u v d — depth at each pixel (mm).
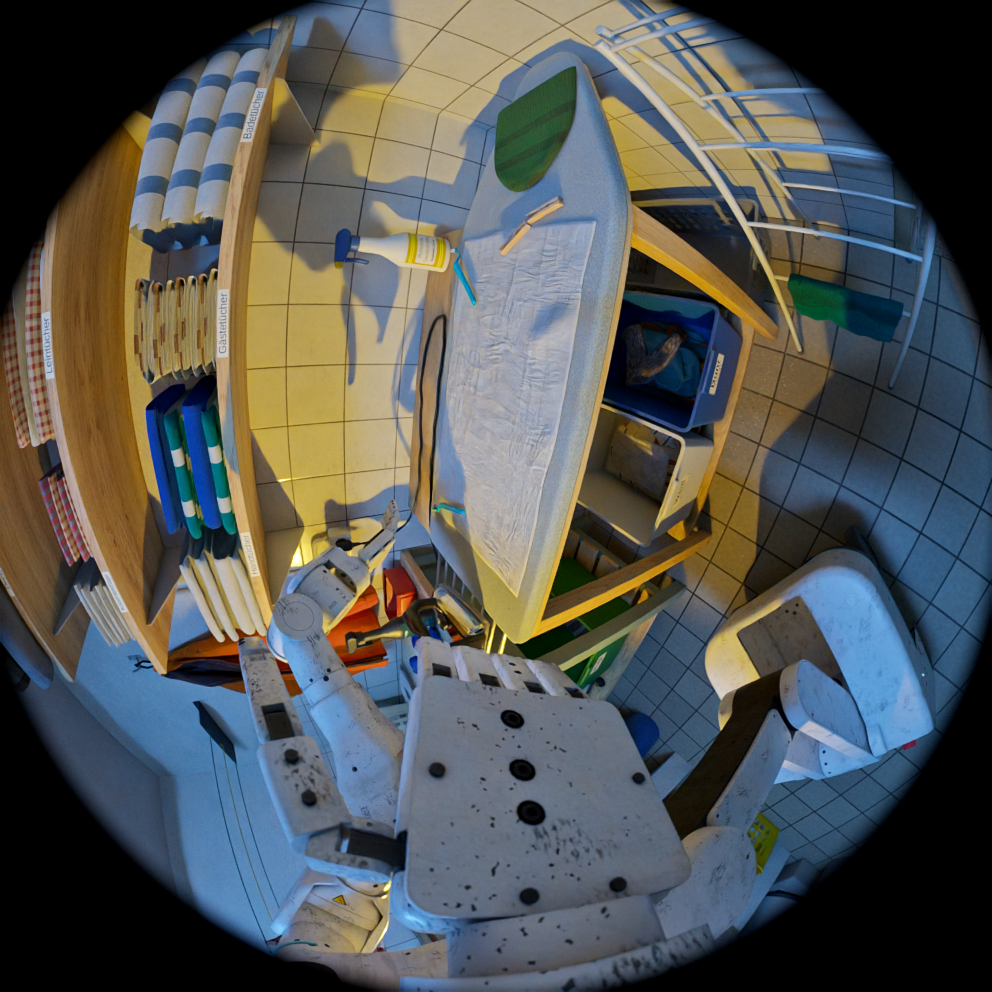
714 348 731
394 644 1366
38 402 250
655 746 1340
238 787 1084
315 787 64
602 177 336
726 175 598
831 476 743
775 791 792
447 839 57
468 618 748
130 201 336
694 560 1186
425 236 677
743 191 639
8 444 276
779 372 840
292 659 420
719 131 427
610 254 366
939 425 430
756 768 336
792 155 377
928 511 478
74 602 448
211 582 575
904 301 442
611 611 1205
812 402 766
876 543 624
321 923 203
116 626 473
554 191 406
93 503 374
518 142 427
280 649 446
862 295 344
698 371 883
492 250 548
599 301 394
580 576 1379
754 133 376
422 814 62
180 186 269
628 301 969
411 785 71
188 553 552
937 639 413
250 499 624
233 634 642
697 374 889
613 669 1349
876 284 501
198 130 236
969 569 349
